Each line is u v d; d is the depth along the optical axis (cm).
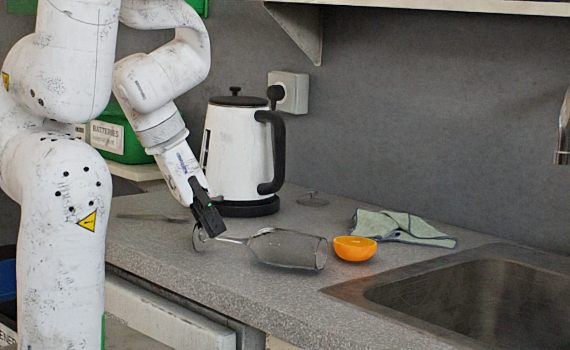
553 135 155.4
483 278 151.3
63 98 92.0
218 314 138.1
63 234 93.5
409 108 178.0
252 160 170.2
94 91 93.2
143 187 226.8
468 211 170.1
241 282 131.8
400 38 177.9
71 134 105.4
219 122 169.5
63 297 95.1
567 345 142.7
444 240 159.9
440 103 172.3
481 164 166.9
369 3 156.6
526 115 158.9
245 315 126.1
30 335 96.3
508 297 150.2
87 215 94.2
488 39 163.0
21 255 95.3
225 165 169.6
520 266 148.4
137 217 166.7
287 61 202.2
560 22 152.3
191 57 129.1
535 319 146.7
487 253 153.1
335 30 190.5
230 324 136.0
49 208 92.2
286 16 185.9
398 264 144.8
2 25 301.9
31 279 94.9
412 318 119.5
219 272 136.0
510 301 150.0
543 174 157.6
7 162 97.9
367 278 135.5
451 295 146.7
